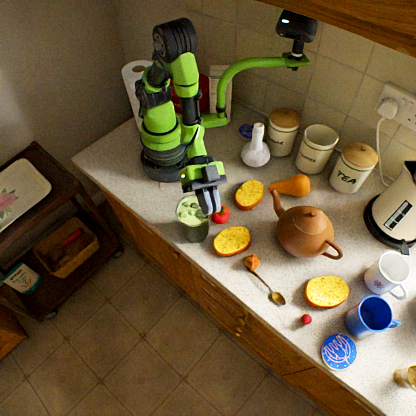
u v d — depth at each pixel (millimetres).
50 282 1552
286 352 898
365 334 598
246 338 1190
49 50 1186
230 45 997
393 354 613
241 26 914
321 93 885
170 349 1463
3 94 1134
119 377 1389
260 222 827
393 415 550
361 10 395
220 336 1491
